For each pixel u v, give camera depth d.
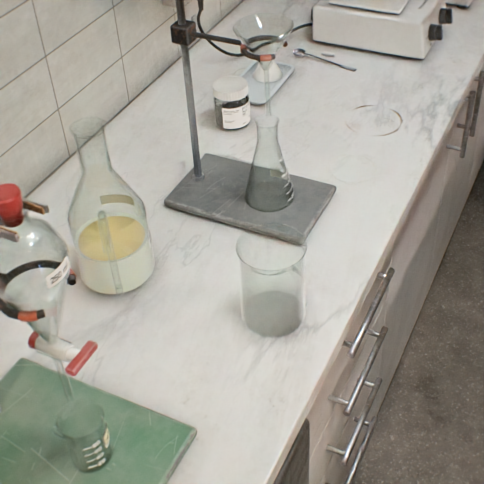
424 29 1.520
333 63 1.567
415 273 1.775
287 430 0.900
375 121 1.401
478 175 2.734
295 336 1.011
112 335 1.029
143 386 0.960
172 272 1.118
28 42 1.186
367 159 1.311
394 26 1.532
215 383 0.958
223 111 1.371
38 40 1.206
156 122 1.435
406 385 2.041
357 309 1.065
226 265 1.124
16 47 1.164
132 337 1.024
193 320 1.042
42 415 0.913
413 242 1.628
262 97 1.480
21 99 1.205
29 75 1.208
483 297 2.274
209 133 1.397
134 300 1.077
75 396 0.932
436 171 1.667
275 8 1.794
